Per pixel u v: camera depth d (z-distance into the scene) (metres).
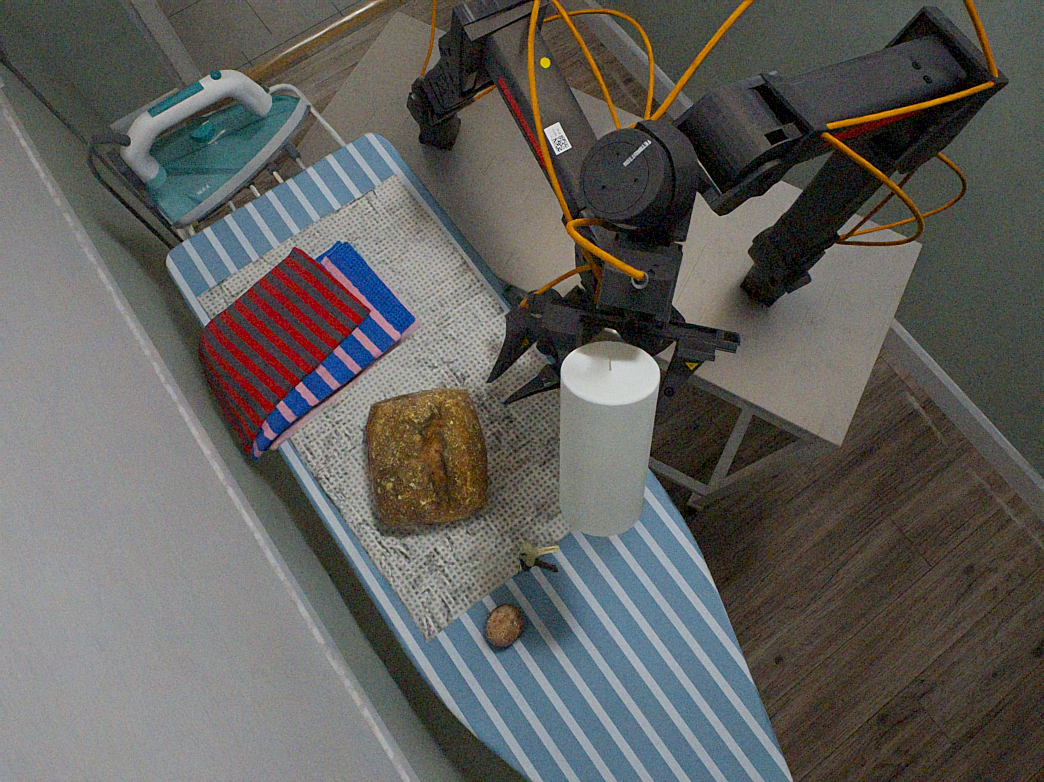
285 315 0.889
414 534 0.834
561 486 0.561
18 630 0.314
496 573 0.821
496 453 0.862
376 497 0.800
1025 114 1.166
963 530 1.687
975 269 1.444
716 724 0.776
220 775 0.391
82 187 1.061
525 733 0.773
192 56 2.087
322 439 0.867
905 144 0.612
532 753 0.767
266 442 0.850
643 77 2.025
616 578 0.821
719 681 0.788
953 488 1.716
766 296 0.956
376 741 0.679
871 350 0.958
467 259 0.938
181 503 0.607
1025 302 1.386
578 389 0.474
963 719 1.566
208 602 0.527
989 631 1.620
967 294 1.501
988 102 1.209
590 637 0.802
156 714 0.372
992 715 1.568
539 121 0.524
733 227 1.011
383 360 0.897
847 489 1.716
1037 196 1.234
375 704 0.754
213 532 0.635
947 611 1.633
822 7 1.384
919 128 0.600
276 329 0.883
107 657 0.364
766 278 0.882
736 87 0.476
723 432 1.757
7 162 0.772
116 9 1.660
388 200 0.962
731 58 1.691
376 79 1.085
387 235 0.947
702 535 1.684
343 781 0.543
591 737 0.772
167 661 0.417
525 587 0.818
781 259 0.837
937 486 1.717
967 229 1.403
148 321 0.913
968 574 1.657
